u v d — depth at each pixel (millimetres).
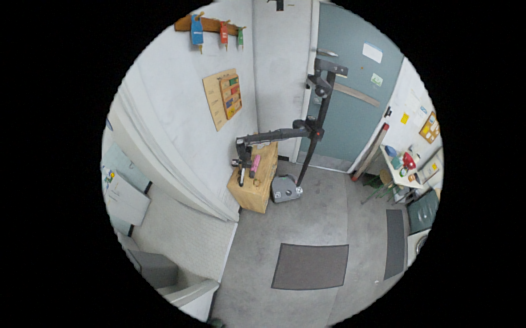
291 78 852
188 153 432
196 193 577
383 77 472
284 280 768
